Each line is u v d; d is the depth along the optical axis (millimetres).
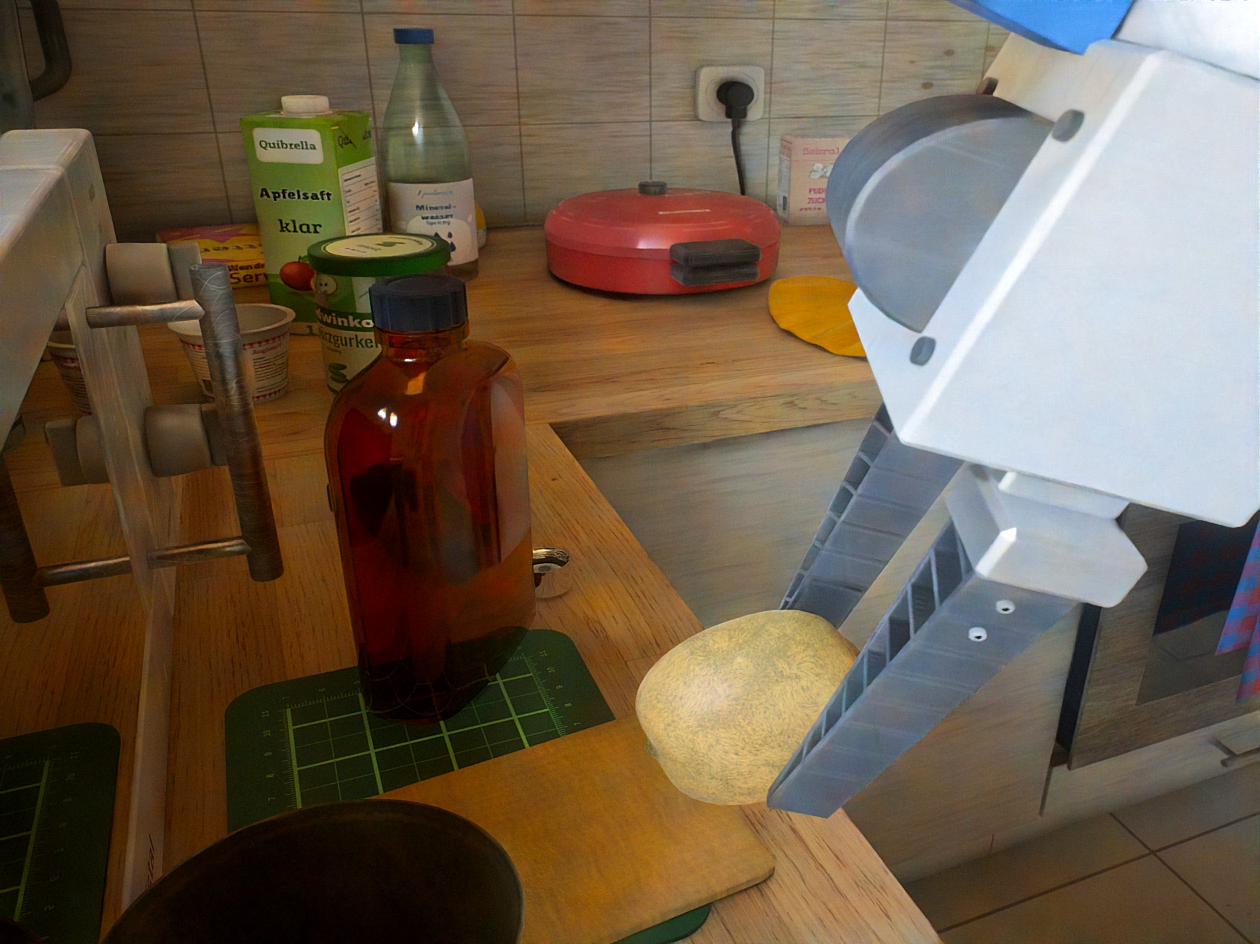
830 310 911
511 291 1009
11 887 189
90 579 304
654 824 365
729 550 868
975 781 1133
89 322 368
